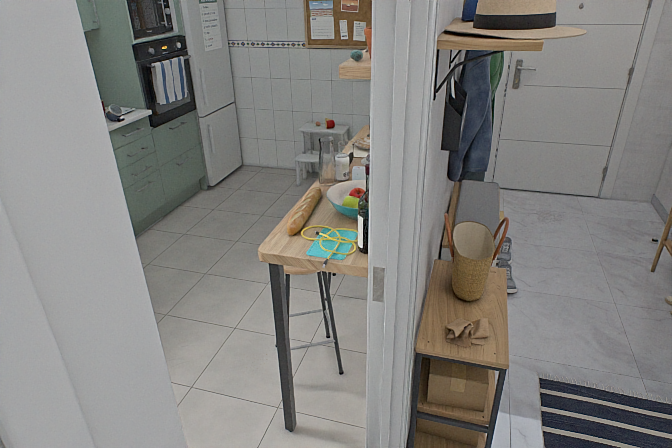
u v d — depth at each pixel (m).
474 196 3.038
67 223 0.136
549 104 3.868
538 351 2.450
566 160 4.028
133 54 3.301
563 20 3.576
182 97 3.739
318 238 1.666
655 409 2.107
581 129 3.884
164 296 2.942
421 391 1.755
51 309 0.134
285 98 4.509
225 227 3.742
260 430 2.057
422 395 1.739
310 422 2.088
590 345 2.482
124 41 3.274
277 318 1.755
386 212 1.153
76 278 0.142
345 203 1.766
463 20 1.519
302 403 2.182
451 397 1.670
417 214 1.138
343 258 1.545
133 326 0.169
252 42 4.352
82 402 0.150
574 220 3.728
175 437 0.205
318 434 2.033
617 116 3.765
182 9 3.702
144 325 0.175
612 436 1.989
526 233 3.559
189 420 2.111
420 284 1.597
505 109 3.983
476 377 1.625
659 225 3.628
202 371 2.373
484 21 1.166
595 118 3.817
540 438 1.993
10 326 0.117
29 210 0.124
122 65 3.365
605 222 3.688
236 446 1.989
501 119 4.029
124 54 3.320
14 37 0.114
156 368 0.186
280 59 4.349
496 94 3.939
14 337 0.118
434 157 1.526
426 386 1.776
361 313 2.755
